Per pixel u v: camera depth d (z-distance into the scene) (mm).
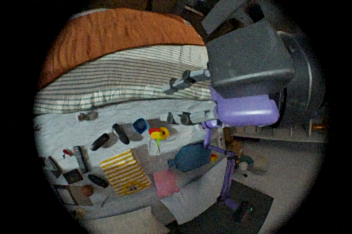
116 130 338
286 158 616
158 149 461
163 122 487
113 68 303
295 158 509
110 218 213
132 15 312
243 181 719
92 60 251
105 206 247
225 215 402
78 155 229
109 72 291
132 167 350
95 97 264
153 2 689
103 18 224
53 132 164
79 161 226
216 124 449
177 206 375
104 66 281
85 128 277
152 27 393
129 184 322
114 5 466
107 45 272
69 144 217
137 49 367
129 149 355
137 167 361
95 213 195
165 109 497
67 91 187
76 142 242
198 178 542
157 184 346
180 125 537
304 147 506
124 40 316
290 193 261
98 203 231
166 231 326
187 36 527
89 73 247
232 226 287
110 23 257
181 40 496
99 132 316
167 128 497
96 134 306
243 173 843
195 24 1537
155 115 468
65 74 174
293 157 544
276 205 268
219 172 557
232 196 562
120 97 318
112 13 244
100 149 309
